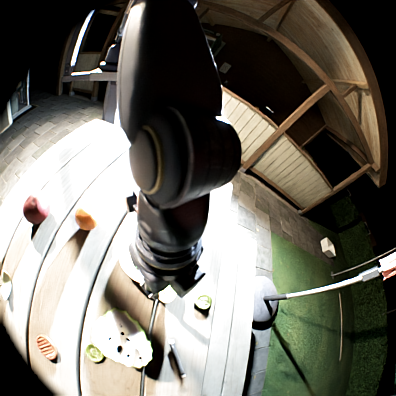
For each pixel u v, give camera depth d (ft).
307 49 2.860
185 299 0.908
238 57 6.173
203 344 0.768
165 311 0.780
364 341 5.962
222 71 7.411
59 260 0.453
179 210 0.250
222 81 8.222
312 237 9.154
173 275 0.352
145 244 0.321
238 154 0.235
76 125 2.649
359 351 5.595
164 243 0.270
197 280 0.408
